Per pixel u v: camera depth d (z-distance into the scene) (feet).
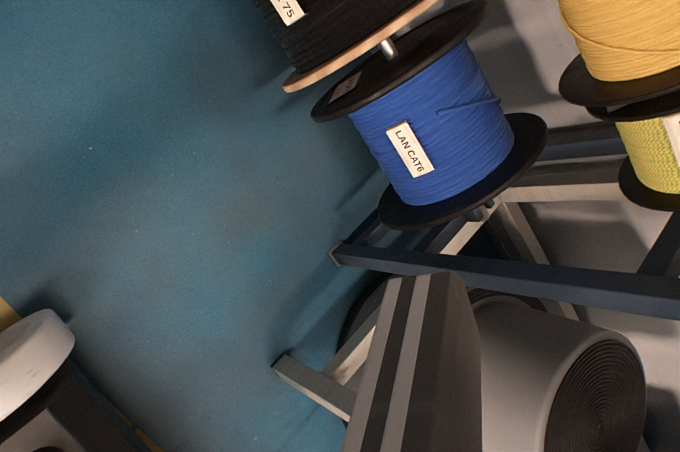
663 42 1.280
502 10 2.504
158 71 2.577
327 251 3.122
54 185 2.361
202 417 2.771
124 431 2.068
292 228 2.995
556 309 3.504
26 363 1.801
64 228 2.391
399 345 0.299
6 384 1.740
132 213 2.545
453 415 0.260
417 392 0.265
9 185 2.264
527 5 2.393
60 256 2.387
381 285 3.223
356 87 2.300
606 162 2.689
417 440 0.241
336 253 3.067
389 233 3.356
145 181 2.570
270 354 2.959
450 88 2.123
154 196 2.595
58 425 1.786
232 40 2.765
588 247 3.211
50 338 1.924
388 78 2.059
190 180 2.683
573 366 2.279
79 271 2.433
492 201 2.635
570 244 3.306
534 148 2.224
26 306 2.320
